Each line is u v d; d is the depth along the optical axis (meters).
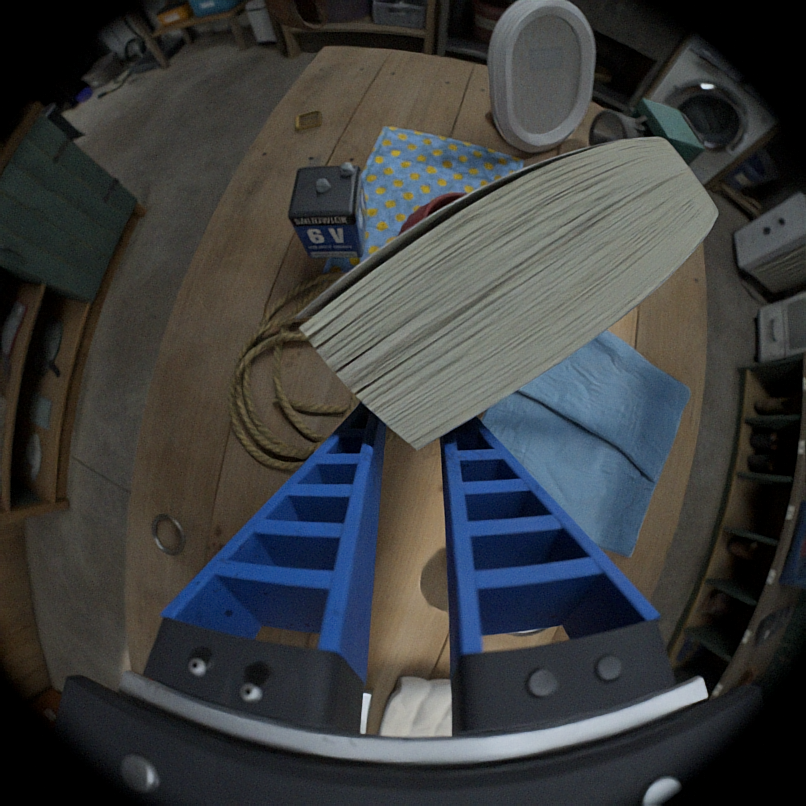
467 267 0.071
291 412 0.370
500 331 0.074
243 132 1.273
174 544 0.378
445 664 0.366
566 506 0.373
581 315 0.072
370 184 0.398
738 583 0.966
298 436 0.385
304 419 0.386
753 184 1.115
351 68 0.422
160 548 0.371
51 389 1.086
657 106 0.280
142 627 0.370
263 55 1.322
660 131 0.285
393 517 0.379
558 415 0.380
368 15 1.099
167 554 0.377
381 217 0.395
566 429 0.379
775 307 1.014
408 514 0.379
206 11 0.974
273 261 0.398
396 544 0.377
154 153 1.281
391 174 0.400
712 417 1.171
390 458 0.383
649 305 0.391
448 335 0.076
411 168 0.400
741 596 0.801
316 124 0.401
